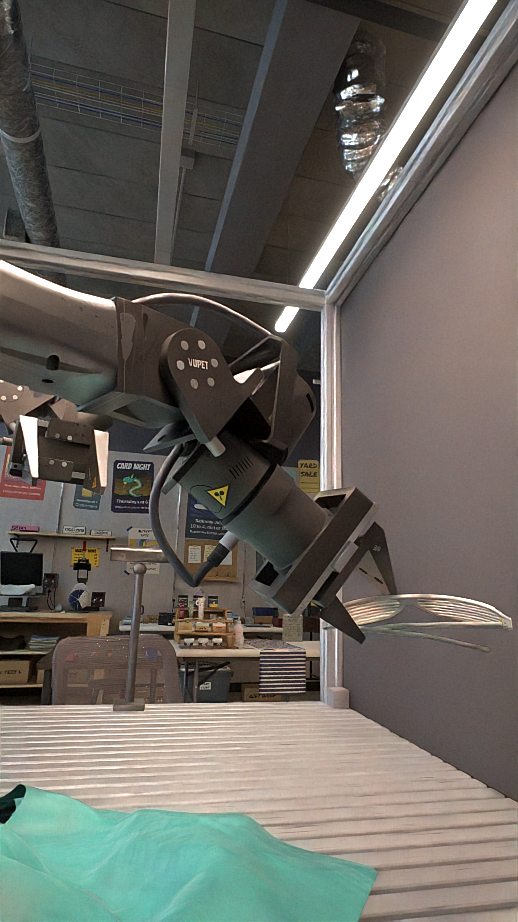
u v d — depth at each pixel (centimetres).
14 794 53.7
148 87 312.8
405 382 97.2
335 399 129.3
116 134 346.0
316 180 379.5
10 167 289.5
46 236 342.9
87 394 31.3
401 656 90.7
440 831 53.2
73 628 553.3
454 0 262.4
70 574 563.9
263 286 132.0
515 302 69.0
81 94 296.4
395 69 297.7
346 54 280.5
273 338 39.0
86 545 574.3
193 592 592.4
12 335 26.4
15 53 227.4
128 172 377.1
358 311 122.9
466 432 77.3
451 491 79.9
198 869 38.6
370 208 405.1
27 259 119.8
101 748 77.3
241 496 35.8
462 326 80.5
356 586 111.6
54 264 121.4
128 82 310.0
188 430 34.2
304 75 273.6
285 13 244.6
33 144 274.2
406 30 237.6
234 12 270.9
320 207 405.6
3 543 553.8
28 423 60.6
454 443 80.1
